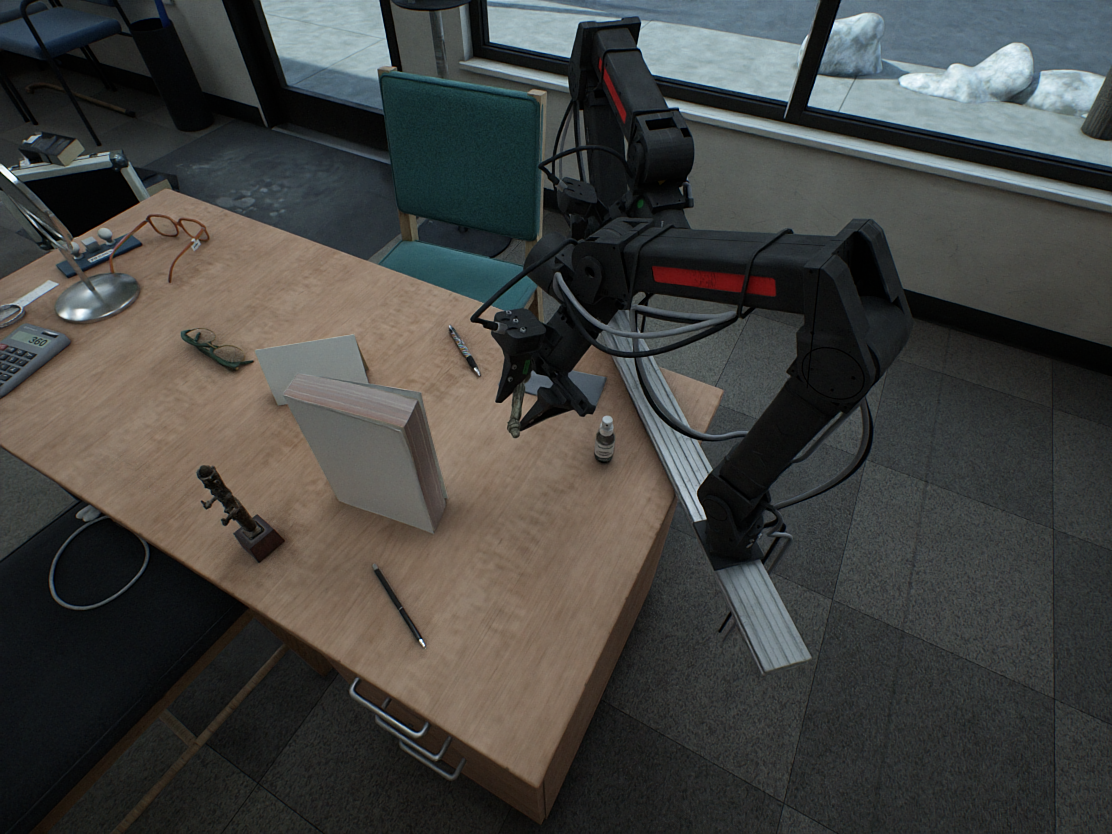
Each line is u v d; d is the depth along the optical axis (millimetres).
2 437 918
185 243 1247
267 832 1208
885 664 1414
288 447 903
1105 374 2019
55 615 1008
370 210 2693
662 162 719
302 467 880
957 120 3252
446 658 703
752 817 1221
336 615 736
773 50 3916
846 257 455
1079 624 1474
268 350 898
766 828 1209
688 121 2122
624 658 1426
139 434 921
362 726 1333
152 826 1216
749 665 1414
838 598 1519
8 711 911
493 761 637
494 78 2374
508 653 706
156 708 987
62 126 3244
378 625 728
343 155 3023
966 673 1401
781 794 1247
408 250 1676
